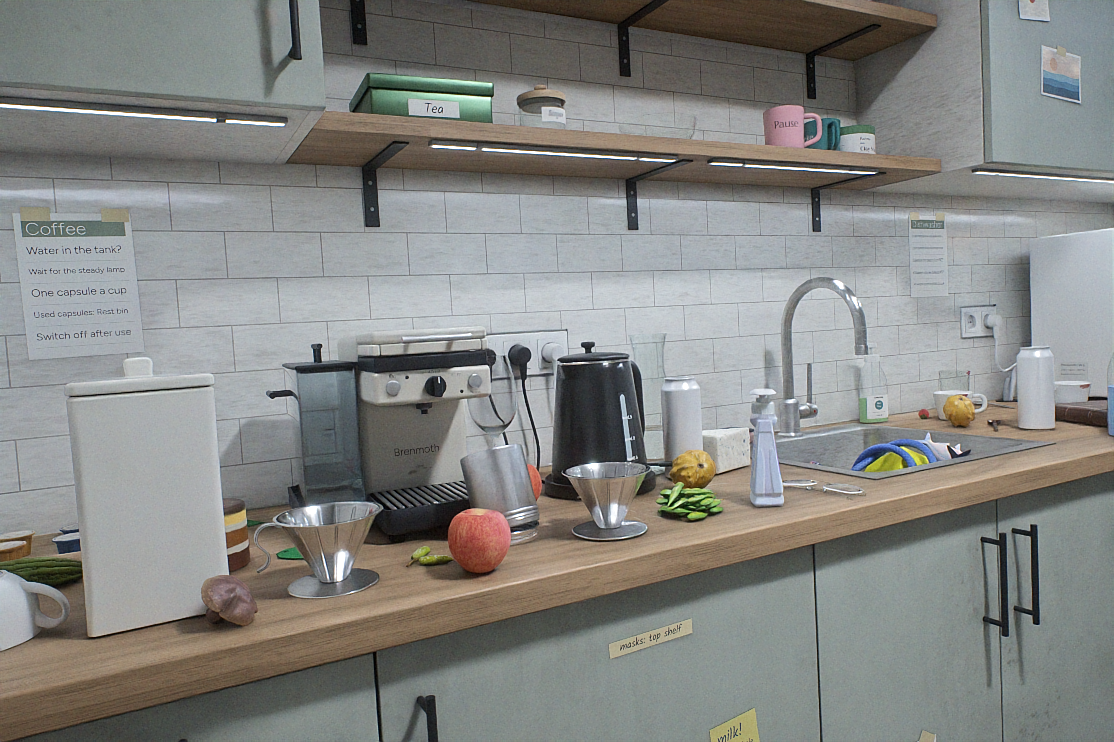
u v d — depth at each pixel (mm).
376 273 1370
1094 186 2074
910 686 1163
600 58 1574
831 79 1875
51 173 1143
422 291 1410
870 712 1124
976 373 2158
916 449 1690
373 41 1359
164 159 1211
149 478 755
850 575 1098
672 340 1672
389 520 1005
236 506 937
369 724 781
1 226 1116
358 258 1355
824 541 1047
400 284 1391
